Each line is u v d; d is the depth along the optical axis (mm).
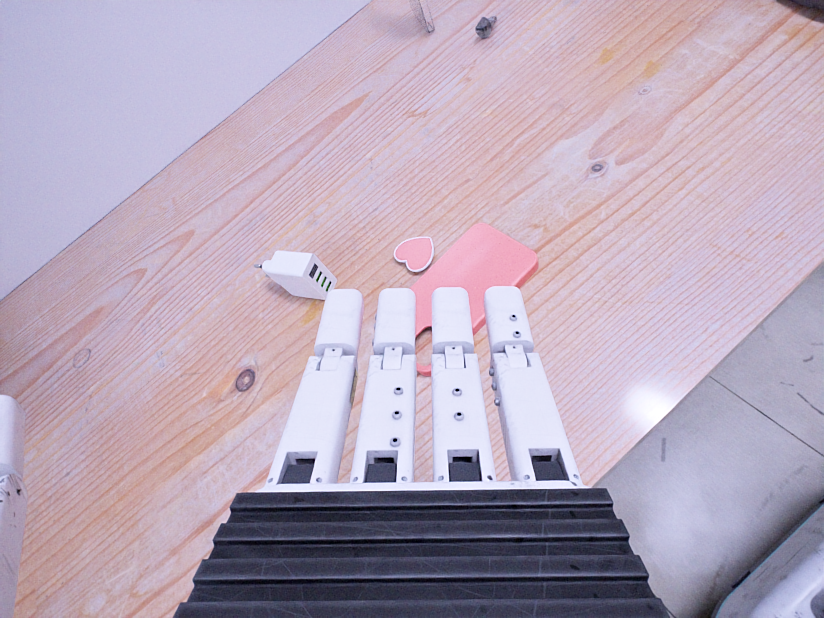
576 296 355
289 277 416
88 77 576
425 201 464
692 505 905
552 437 108
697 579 848
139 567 371
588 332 337
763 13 431
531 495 81
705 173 369
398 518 79
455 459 115
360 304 157
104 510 412
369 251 457
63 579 391
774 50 405
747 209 342
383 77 606
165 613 344
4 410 118
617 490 962
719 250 334
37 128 576
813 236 315
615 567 68
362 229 476
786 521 844
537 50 521
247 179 599
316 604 63
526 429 110
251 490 370
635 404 302
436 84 557
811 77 378
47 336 581
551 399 119
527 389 122
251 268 507
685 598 840
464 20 606
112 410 473
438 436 109
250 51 668
